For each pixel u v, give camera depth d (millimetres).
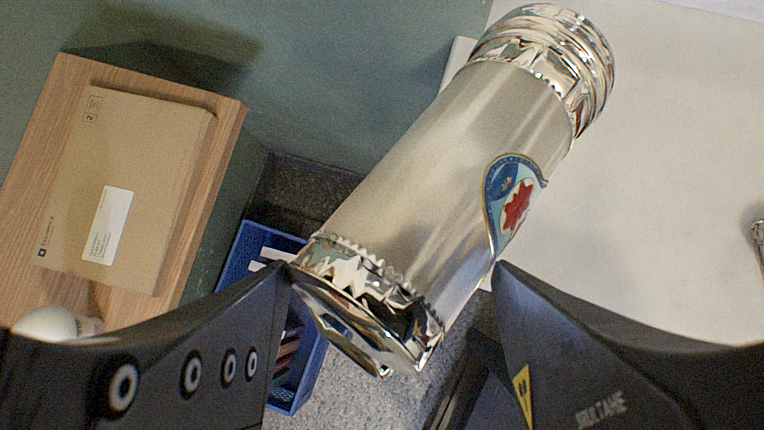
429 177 137
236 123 606
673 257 440
